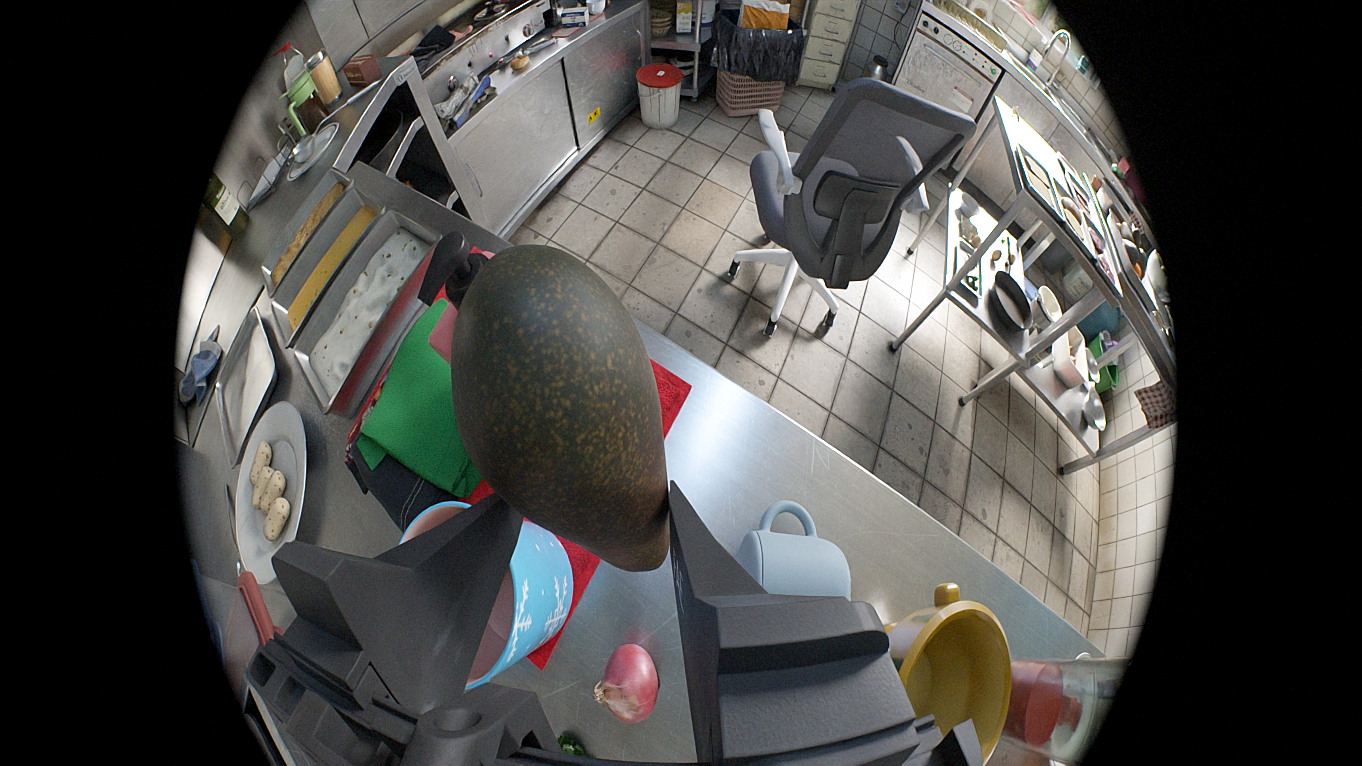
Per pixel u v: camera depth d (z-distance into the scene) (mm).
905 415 1314
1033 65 1124
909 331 1270
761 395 1326
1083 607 983
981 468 1241
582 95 1503
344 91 674
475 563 91
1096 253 575
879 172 770
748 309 1451
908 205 886
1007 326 988
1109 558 959
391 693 54
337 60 755
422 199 441
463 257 170
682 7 1564
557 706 250
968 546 296
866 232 954
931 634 188
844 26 1706
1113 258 558
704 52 2119
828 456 326
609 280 1484
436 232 357
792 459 325
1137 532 799
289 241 406
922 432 1291
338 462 307
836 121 632
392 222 389
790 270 1332
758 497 313
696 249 1552
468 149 1125
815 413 1307
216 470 281
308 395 332
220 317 385
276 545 260
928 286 1551
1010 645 256
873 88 518
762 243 1578
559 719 246
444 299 346
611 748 240
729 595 67
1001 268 1087
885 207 884
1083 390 1093
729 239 1578
